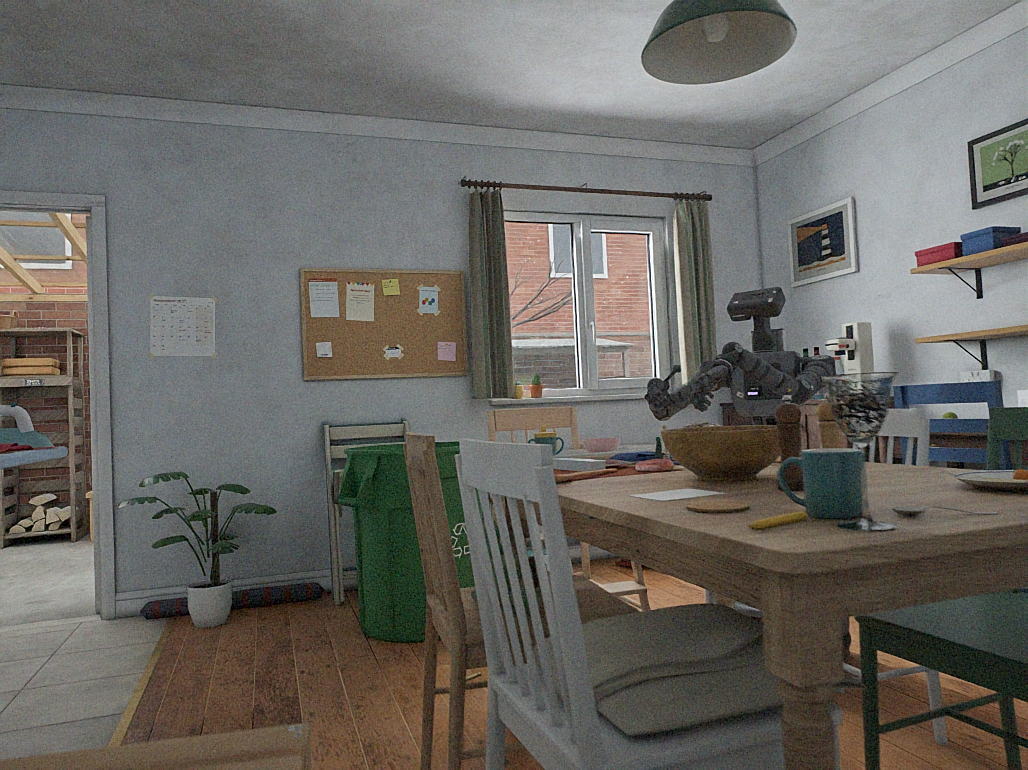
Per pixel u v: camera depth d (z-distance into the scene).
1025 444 2.694
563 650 0.955
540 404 4.263
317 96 3.671
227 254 3.744
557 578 0.948
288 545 3.772
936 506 1.026
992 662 1.285
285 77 3.450
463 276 4.131
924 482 1.396
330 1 2.834
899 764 1.802
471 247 4.081
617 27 3.129
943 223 3.526
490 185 4.099
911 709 2.108
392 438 3.973
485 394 3.995
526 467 0.994
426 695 1.870
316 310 3.863
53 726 2.263
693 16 1.514
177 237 3.671
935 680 1.888
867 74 3.704
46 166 3.498
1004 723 1.704
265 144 3.831
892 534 0.906
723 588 1.100
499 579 1.187
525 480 0.998
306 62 3.313
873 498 1.217
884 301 3.874
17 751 2.099
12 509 6.083
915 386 2.807
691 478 1.653
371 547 2.977
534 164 4.324
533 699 1.176
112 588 3.488
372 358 3.949
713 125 4.301
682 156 4.650
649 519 1.118
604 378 4.467
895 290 3.804
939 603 1.601
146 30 2.983
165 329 3.632
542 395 4.314
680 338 4.447
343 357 3.899
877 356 3.929
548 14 3.000
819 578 0.927
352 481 3.018
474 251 4.065
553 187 4.222
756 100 3.966
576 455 2.313
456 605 1.526
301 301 3.836
